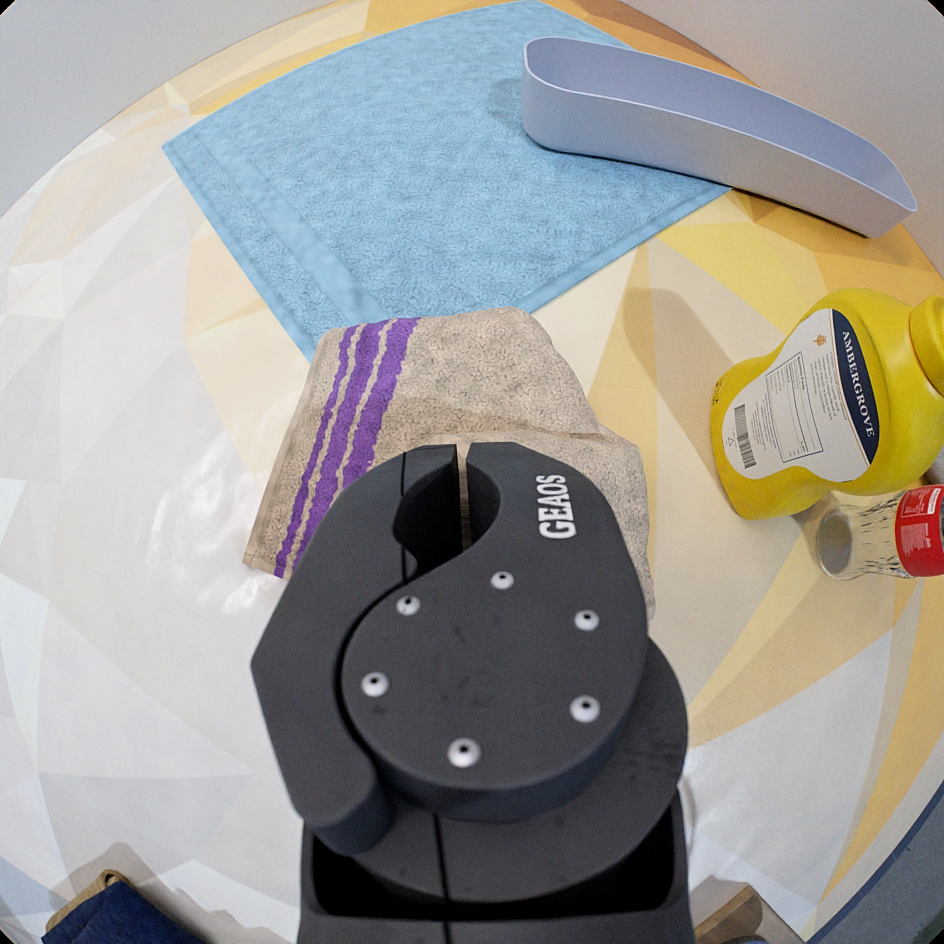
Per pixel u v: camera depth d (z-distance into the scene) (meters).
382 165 0.305
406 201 0.296
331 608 0.073
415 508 0.115
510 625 0.068
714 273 0.298
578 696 0.056
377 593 0.076
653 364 0.279
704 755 0.230
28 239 0.301
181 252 0.291
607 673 0.058
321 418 0.257
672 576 0.253
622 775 0.055
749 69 0.362
